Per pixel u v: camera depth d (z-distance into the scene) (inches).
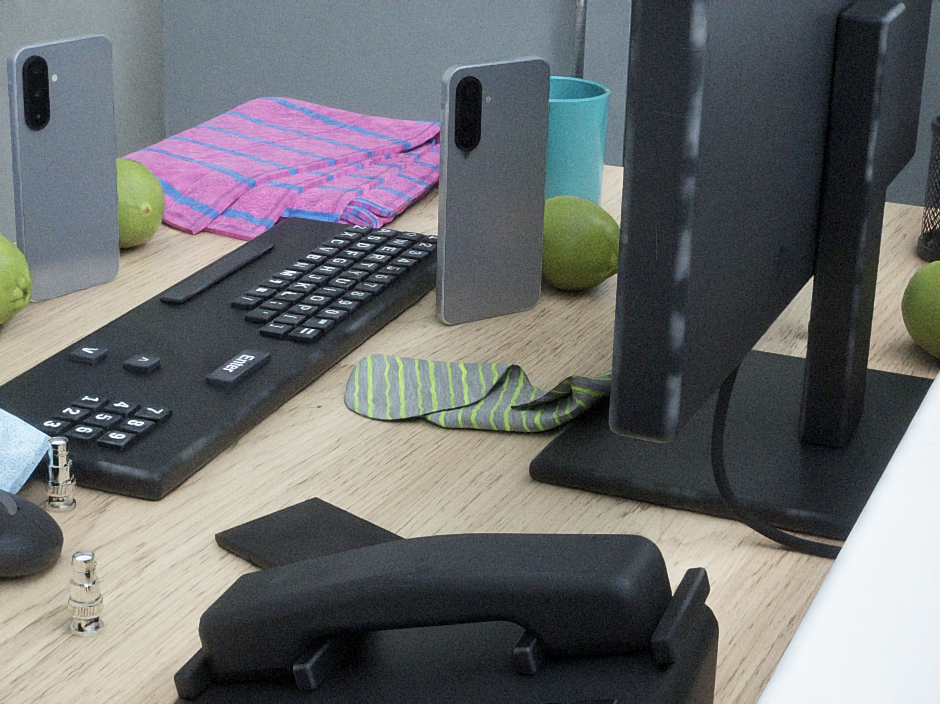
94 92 48.32
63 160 48.09
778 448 39.98
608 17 84.24
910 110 47.00
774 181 34.48
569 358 45.98
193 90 93.51
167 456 38.29
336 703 27.79
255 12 90.88
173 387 41.77
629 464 38.98
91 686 31.14
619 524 37.43
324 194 55.26
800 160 36.22
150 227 52.17
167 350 43.90
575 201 49.86
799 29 34.39
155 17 111.45
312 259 50.12
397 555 28.58
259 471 39.29
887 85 37.89
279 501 37.96
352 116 61.90
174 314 46.21
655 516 37.82
